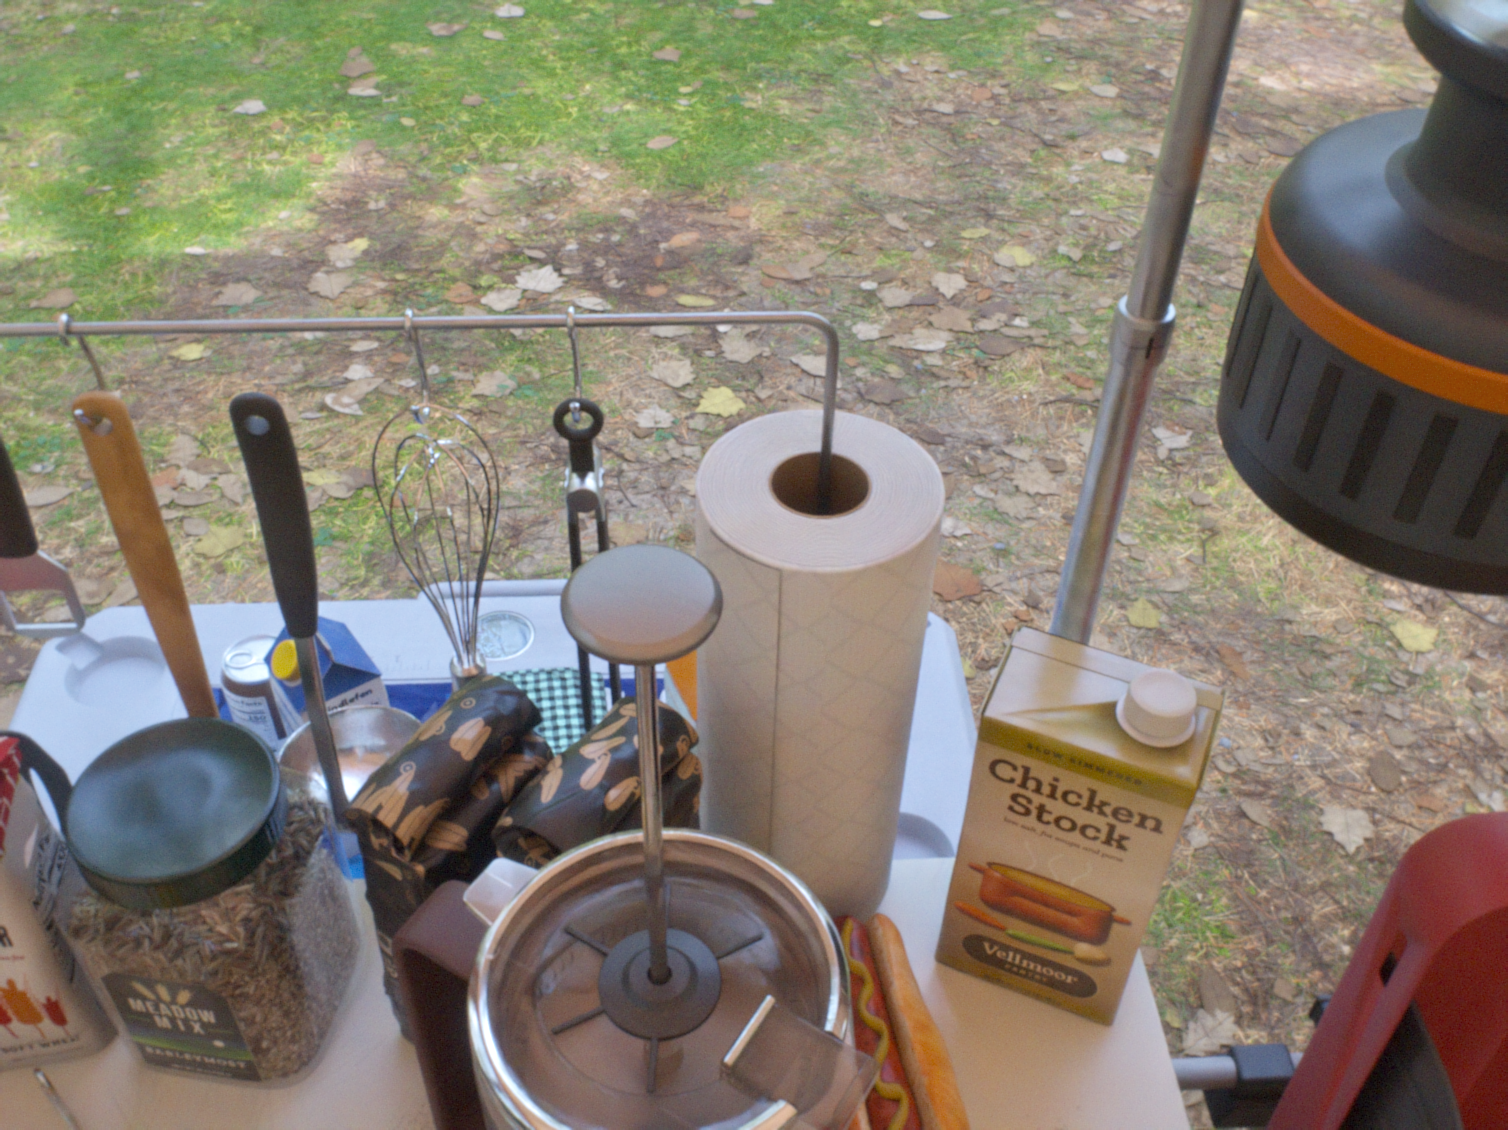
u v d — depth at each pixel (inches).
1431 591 84.37
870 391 97.44
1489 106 17.66
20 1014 25.81
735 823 27.47
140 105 125.92
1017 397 97.26
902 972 27.40
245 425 23.22
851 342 101.61
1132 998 28.96
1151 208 21.51
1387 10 146.81
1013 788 25.14
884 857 29.06
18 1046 26.83
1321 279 18.90
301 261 107.80
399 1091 27.22
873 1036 26.45
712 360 99.69
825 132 124.80
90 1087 27.14
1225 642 81.02
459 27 138.76
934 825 48.88
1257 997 64.82
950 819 49.01
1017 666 25.21
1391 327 18.19
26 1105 26.85
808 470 24.71
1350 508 19.90
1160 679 24.16
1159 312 22.49
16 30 136.63
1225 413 22.04
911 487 23.87
